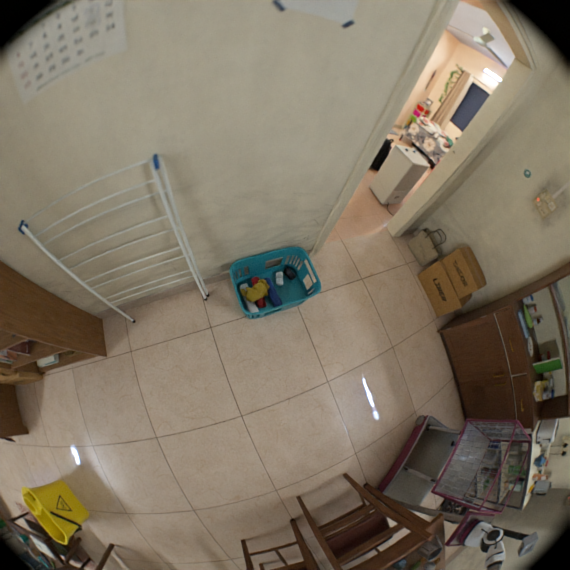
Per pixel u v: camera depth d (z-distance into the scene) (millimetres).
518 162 660
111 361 1137
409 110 2852
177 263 1081
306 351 1395
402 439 1239
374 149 746
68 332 790
